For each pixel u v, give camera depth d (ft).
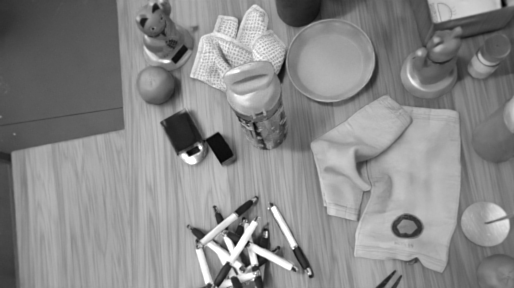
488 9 2.528
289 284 2.446
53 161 3.703
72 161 3.688
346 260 2.441
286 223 2.509
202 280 2.495
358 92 2.610
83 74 5.511
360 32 2.597
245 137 2.625
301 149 2.579
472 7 2.539
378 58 2.636
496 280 2.200
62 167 3.687
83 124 5.391
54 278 3.523
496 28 2.565
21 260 3.574
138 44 2.798
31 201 3.657
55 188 3.659
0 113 5.516
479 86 2.549
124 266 3.488
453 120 2.512
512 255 2.369
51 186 3.665
